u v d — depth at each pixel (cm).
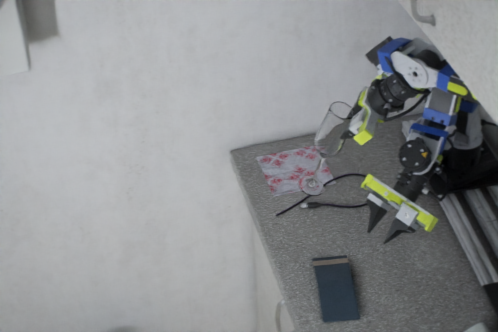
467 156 198.9
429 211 198.7
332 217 198.8
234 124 216.1
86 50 193.0
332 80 215.6
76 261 229.9
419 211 179.2
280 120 219.0
